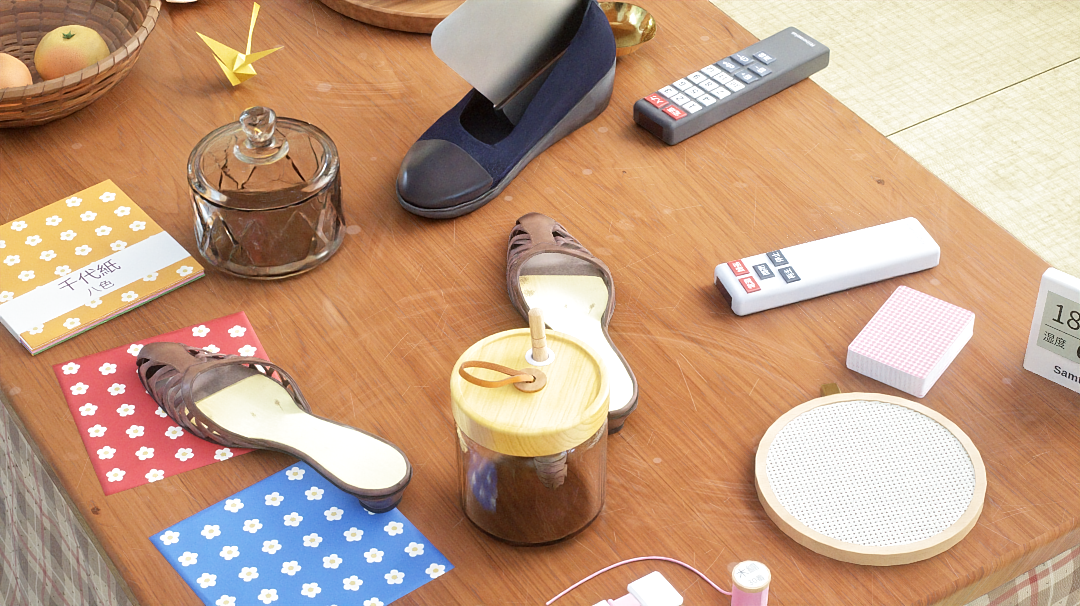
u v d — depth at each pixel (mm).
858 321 1620
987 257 1678
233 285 1659
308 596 1411
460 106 1769
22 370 1585
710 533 1452
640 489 1485
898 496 1463
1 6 1928
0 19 1925
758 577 1367
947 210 1724
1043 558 1456
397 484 1451
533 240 1659
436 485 1489
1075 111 2507
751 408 1547
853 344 1572
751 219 1717
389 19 1921
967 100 2526
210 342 1607
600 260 1646
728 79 1828
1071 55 2598
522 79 1772
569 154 1787
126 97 1857
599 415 1389
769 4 2691
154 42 1924
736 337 1607
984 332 1609
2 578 1858
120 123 1827
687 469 1500
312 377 1577
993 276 1660
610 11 1923
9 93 1735
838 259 1645
